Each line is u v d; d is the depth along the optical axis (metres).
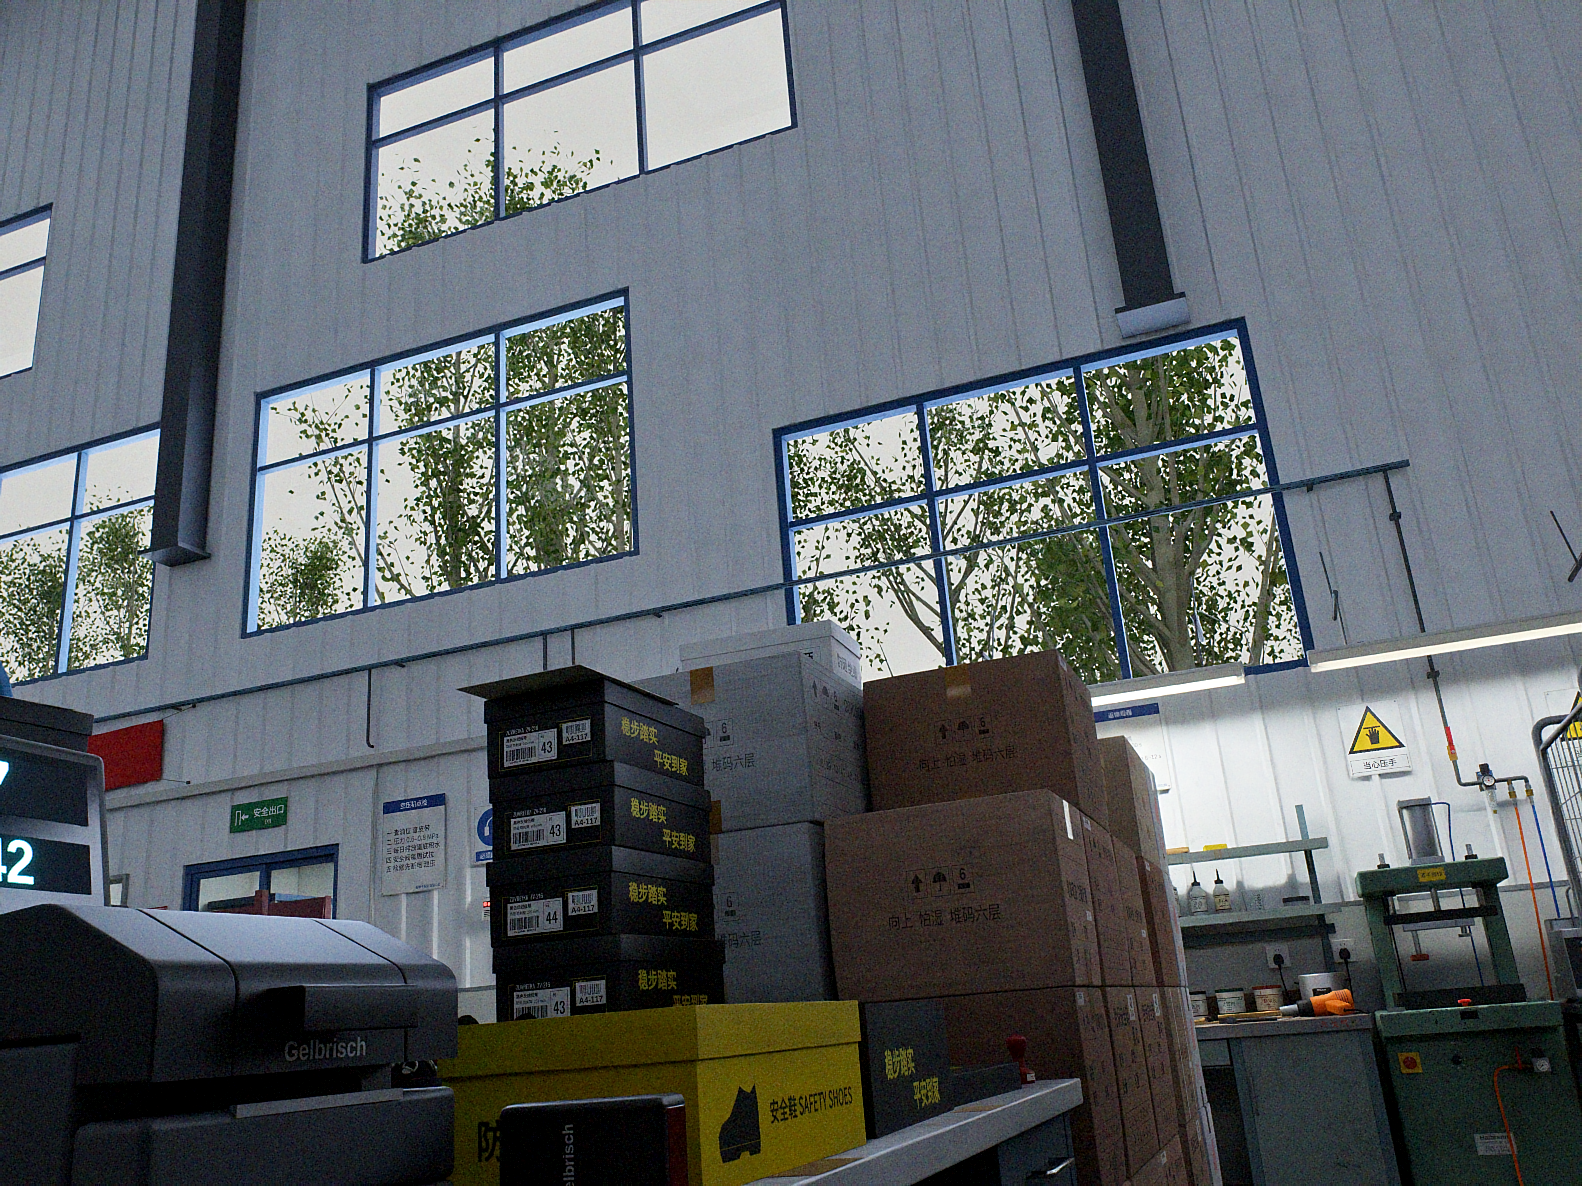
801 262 7.133
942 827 2.183
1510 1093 4.438
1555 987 4.955
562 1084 0.908
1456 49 6.117
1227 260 6.247
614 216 7.681
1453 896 5.164
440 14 8.735
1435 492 5.616
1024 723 2.486
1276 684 5.637
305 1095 0.733
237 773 7.584
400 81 8.727
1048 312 6.493
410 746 7.194
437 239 8.199
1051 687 2.486
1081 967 2.109
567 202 7.868
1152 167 6.504
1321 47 6.372
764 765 2.347
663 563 6.918
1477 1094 4.471
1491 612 5.408
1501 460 5.555
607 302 7.587
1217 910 5.300
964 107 7.026
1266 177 6.291
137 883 7.630
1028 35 7.004
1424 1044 4.568
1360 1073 4.508
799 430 6.867
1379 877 4.851
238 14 9.407
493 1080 0.929
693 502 6.945
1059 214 6.641
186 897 7.493
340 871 7.113
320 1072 0.794
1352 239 6.035
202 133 8.923
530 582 7.185
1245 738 5.622
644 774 1.939
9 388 9.300
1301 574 5.725
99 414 8.875
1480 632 4.973
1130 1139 2.264
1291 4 6.481
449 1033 0.811
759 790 2.338
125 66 9.846
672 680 2.463
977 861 2.146
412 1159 0.761
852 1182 0.991
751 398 7.003
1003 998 2.069
